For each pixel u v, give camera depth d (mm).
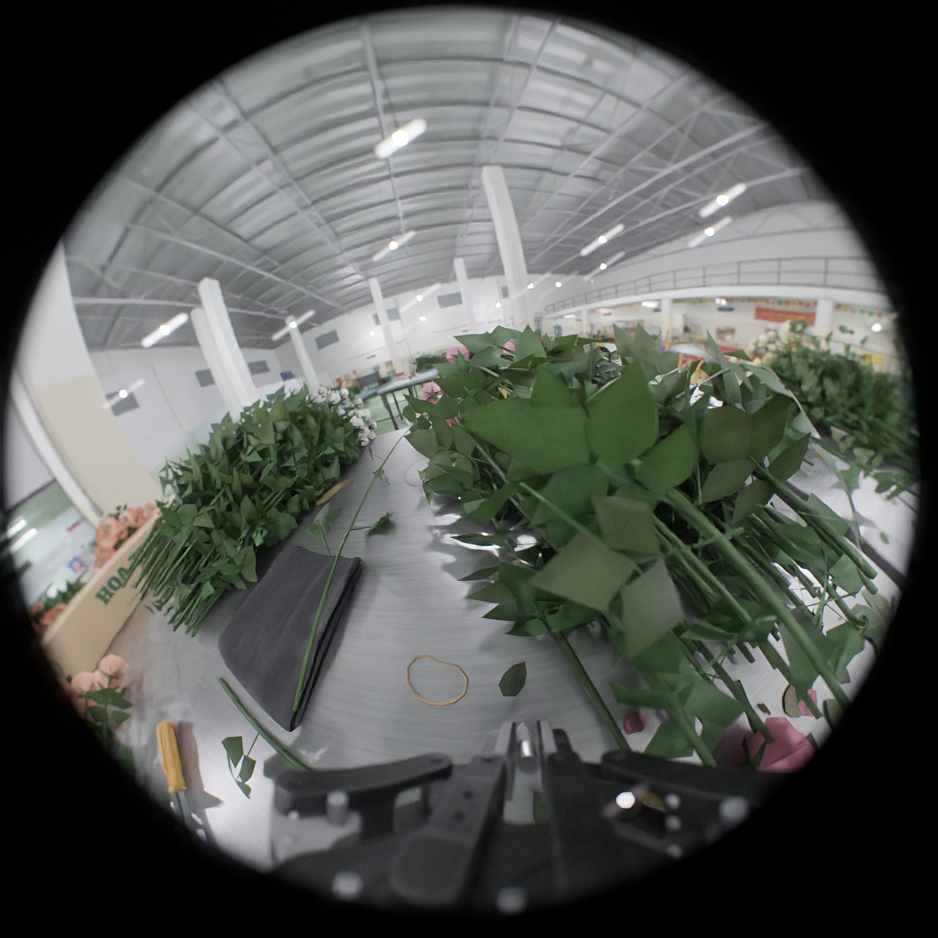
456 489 189
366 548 229
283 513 285
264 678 81
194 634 97
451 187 3916
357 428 517
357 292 10707
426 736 66
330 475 403
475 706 81
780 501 84
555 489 88
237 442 300
